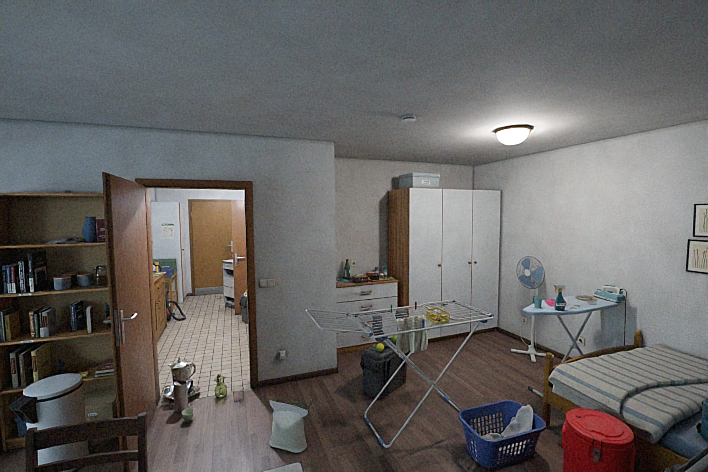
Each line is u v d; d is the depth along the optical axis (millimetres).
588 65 1616
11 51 1412
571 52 1485
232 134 2984
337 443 2400
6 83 1754
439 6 1157
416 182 4167
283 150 3160
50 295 2539
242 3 1131
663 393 2103
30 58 1482
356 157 4299
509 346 4135
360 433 2511
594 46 1428
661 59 1538
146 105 2175
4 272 2248
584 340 3499
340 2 1133
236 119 2533
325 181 3331
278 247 3197
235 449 2336
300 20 1239
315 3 1137
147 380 2589
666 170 2781
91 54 1465
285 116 2471
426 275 4156
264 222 3134
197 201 6781
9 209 2415
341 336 3937
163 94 1982
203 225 6833
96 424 1270
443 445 2368
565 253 3691
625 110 2327
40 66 1566
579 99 2109
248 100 2113
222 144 2958
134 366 2273
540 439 2410
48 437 1216
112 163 2658
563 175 3684
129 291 2232
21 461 2177
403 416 2721
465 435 2293
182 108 2251
